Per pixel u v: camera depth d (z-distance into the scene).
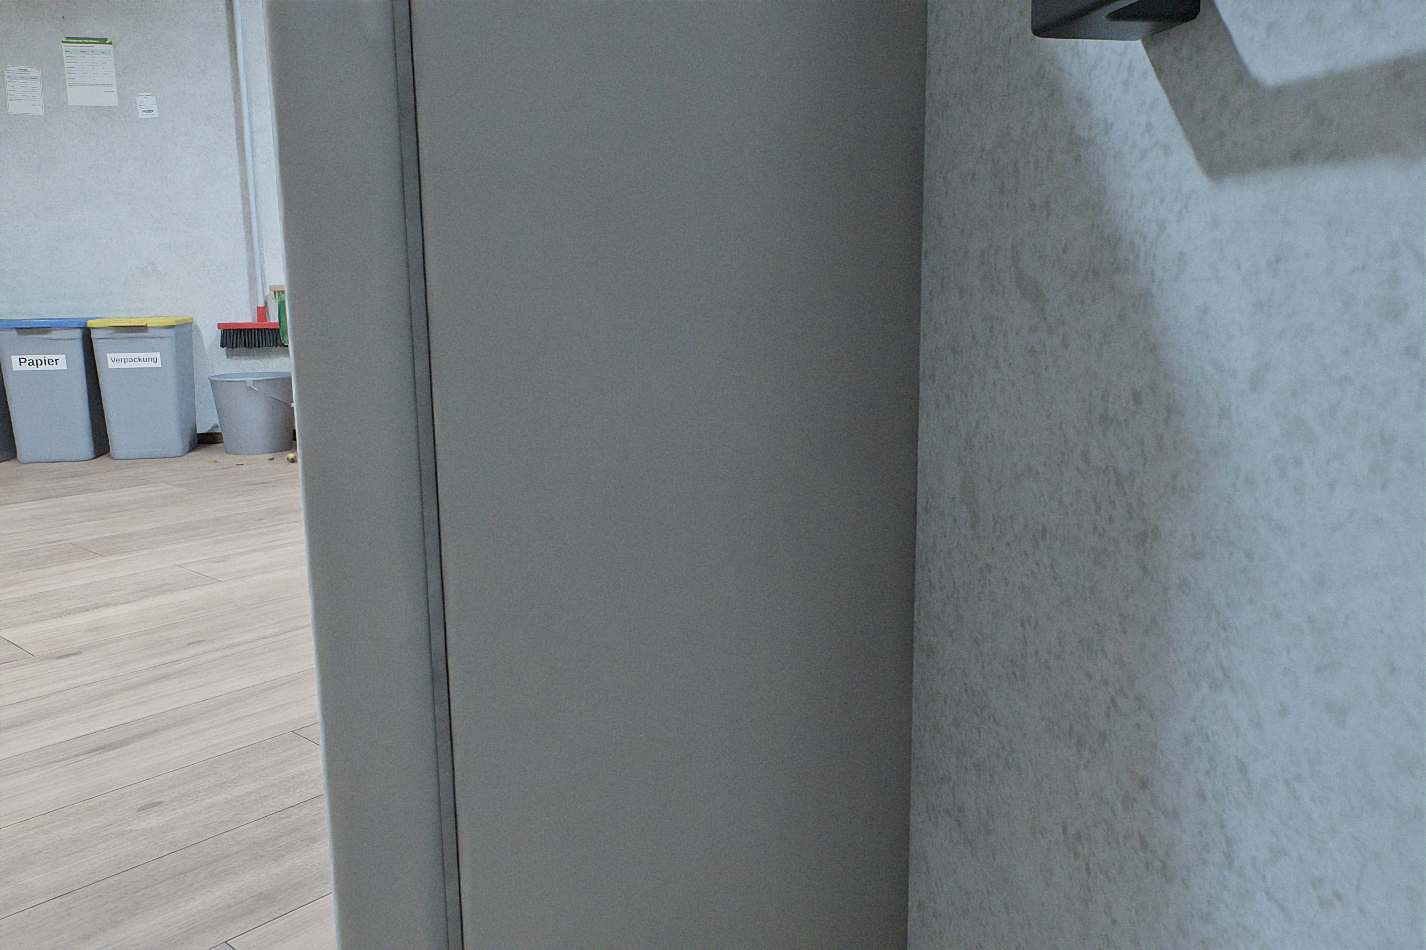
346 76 0.449
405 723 0.500
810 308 0.504
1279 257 0.241
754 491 0.513
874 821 0.555
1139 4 0.263
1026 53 0.350
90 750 1.372
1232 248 0.257
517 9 0.458
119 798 1.245
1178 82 0.274
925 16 0.491
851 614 0.533
